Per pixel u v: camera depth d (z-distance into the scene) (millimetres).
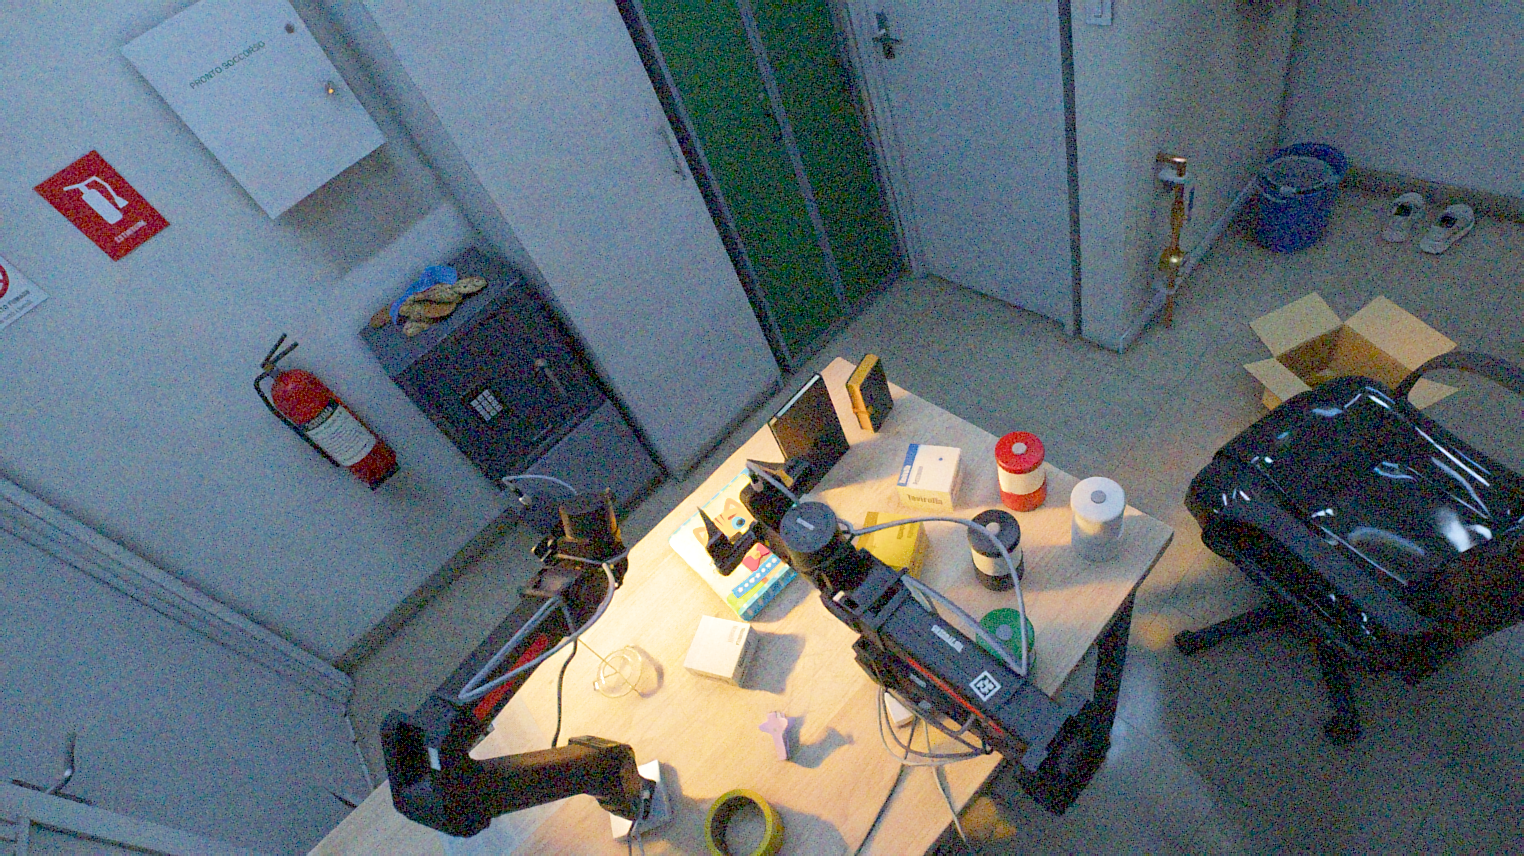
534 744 1064
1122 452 2096
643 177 1959
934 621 707
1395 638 1021
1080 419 2221
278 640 2202
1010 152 2137
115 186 1533
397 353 1865
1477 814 1279
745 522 1181
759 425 2651
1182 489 1954
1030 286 2497
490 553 2657
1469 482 1210
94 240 1545
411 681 2368
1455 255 2150
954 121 2217
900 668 810
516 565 2574
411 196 2001
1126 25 1565
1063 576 983
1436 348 1721
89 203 1513
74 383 1627
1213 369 2178
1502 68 1936
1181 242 2327
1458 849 1256
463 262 2104
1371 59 2180
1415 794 1335
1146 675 1670
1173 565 1824
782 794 908
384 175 1928
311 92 1611
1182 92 1888
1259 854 1364
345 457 2036
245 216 1741
